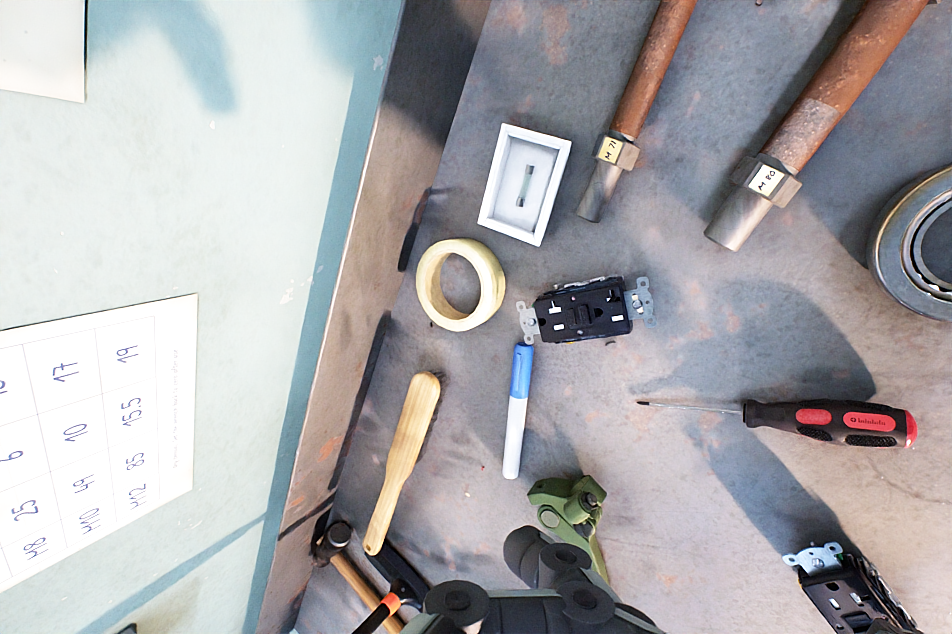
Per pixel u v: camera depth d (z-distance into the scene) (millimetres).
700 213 293
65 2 172
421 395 415
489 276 359
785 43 249
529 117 333
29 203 198
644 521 372
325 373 412
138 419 307
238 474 442
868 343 266
